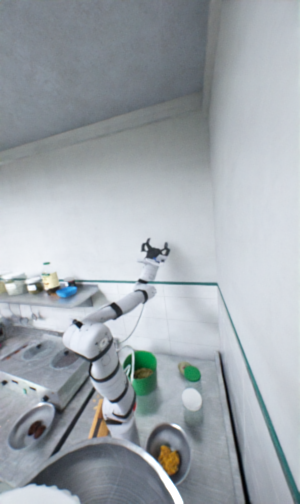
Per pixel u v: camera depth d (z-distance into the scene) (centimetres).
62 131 90.7
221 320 76.5
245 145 27.5
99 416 66.6
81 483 24.2
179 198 82.4
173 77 63.0
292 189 15.6
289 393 19.2
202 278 88.1
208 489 49.3
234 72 30.3
